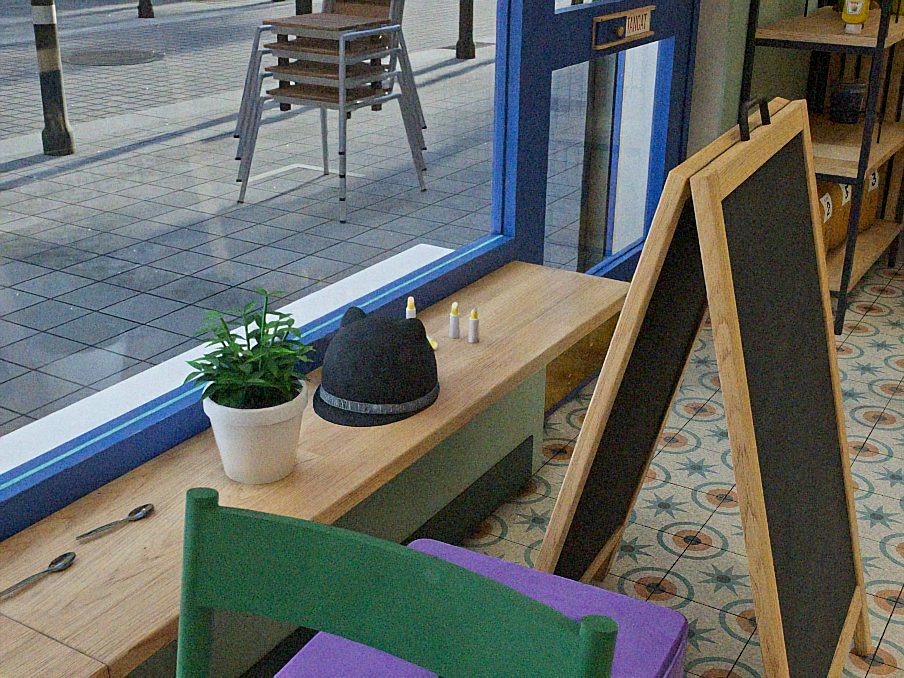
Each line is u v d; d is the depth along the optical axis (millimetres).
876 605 2115
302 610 822
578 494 1526
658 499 2466
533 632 724
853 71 3919
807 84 3938
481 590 748
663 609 1337
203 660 859
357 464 1591
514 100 2332
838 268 3450
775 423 1513
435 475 2154
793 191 1667
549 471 2575
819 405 1749
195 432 1669
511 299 2222
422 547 1453
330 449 1631
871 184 3758
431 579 771
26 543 1392
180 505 1481
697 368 3131
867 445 2716
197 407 1662
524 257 2512
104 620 1251
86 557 1366
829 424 1805
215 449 1626
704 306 1891
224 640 1684
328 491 1520
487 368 1908
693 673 1928
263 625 1764
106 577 1327
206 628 855
